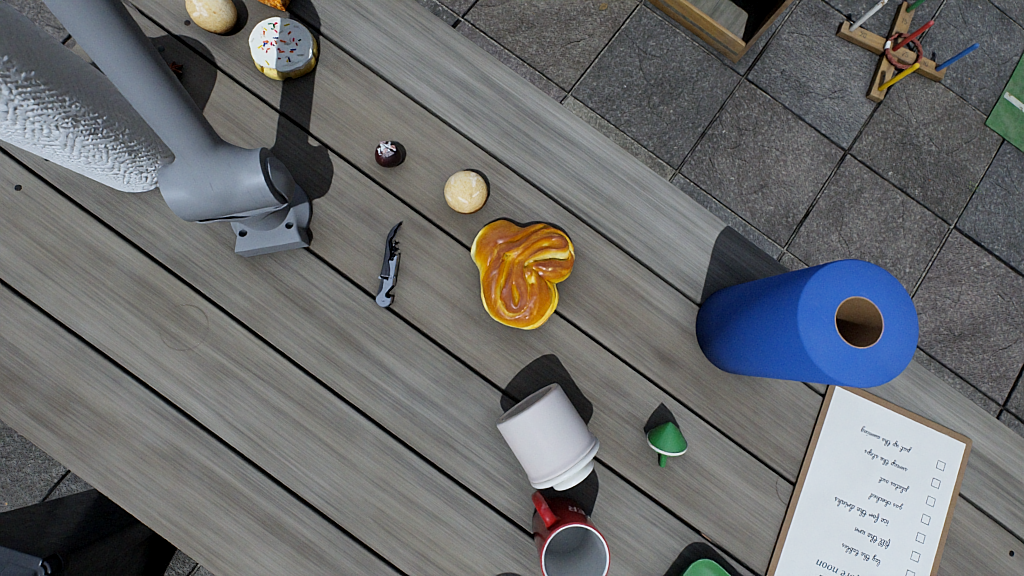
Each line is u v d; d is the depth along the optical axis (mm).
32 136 415
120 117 470
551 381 571
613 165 613
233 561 516
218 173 426
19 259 538
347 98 595
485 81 613
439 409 555
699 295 600
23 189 548
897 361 404
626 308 590
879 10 1579
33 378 523
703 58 1501
